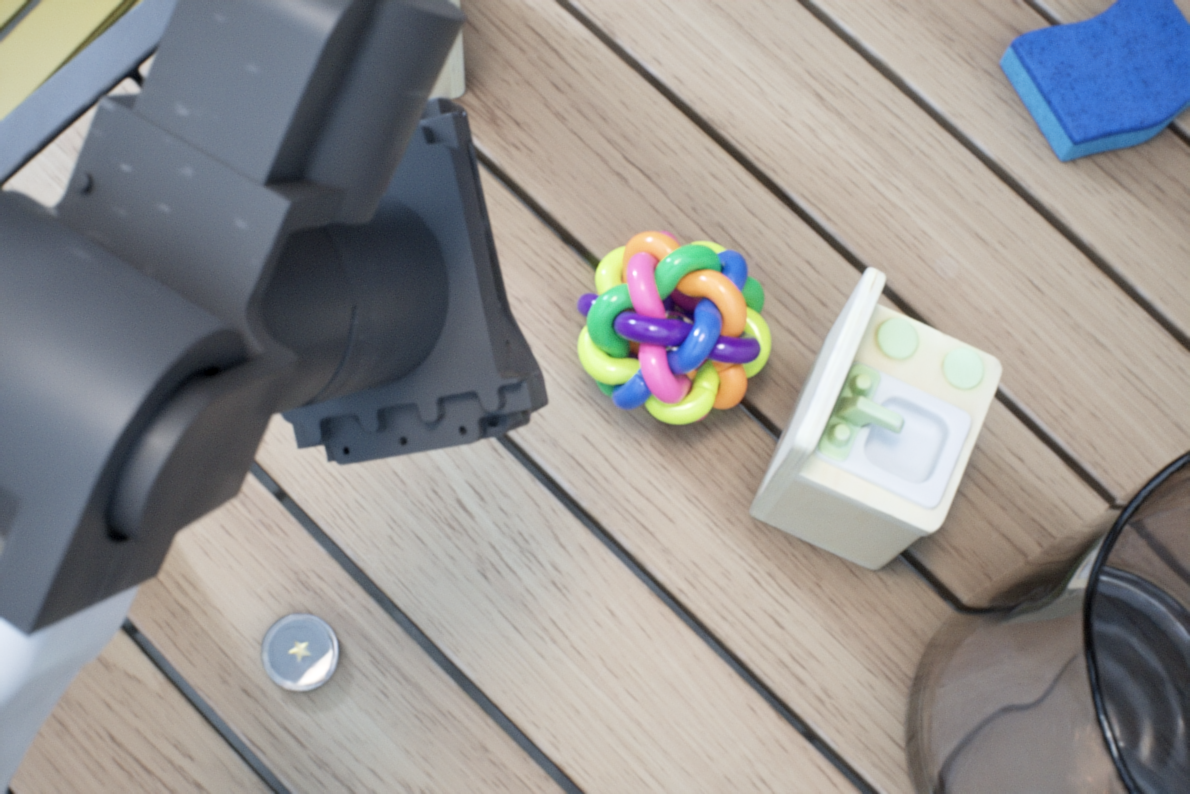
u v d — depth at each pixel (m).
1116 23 0.780
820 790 0.690
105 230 0.328
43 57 1.066
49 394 0.274
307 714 0.686
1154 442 0.746
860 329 0.613
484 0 0.791
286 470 0.717
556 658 0.700
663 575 0.713
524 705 0.694
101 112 0.322
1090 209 0.779
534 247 0.755
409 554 0.710
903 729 0.700
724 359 0.673
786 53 0.793
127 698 0.683
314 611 0.699
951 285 0.763
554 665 0.699
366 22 0.323
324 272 0.376
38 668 0.293
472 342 0.439
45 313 0.279
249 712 0.684
